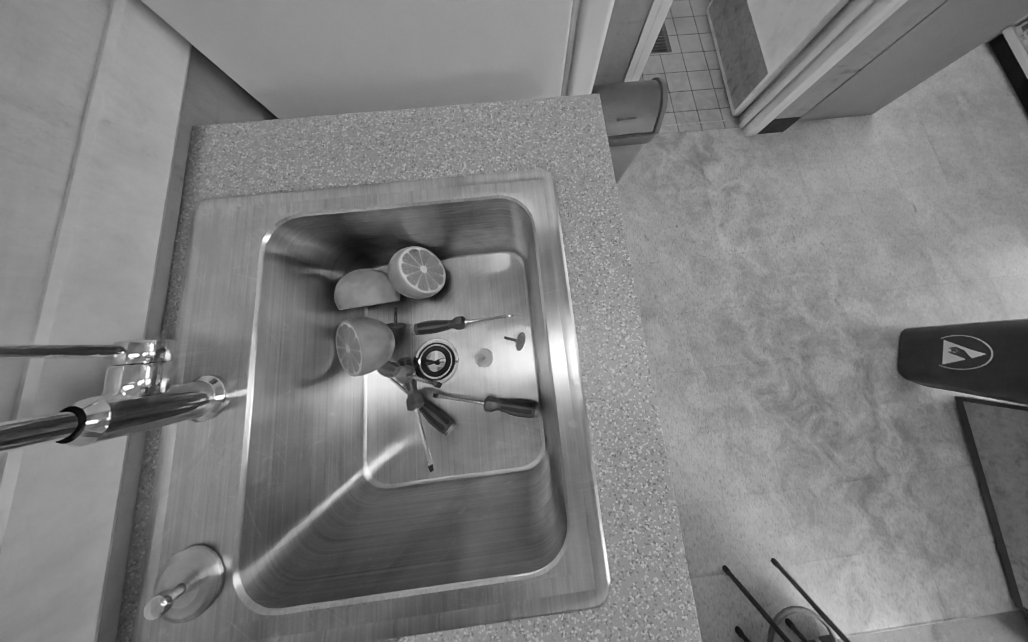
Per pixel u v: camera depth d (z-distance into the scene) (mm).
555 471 322
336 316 395
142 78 282
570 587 243
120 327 249
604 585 242
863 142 1402
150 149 283
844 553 1045
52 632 199
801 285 1249
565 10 324
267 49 329
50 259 219
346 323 359
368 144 328
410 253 399
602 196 320
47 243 221
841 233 1302
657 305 1220
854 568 1036
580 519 253
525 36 347
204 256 296
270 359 294
